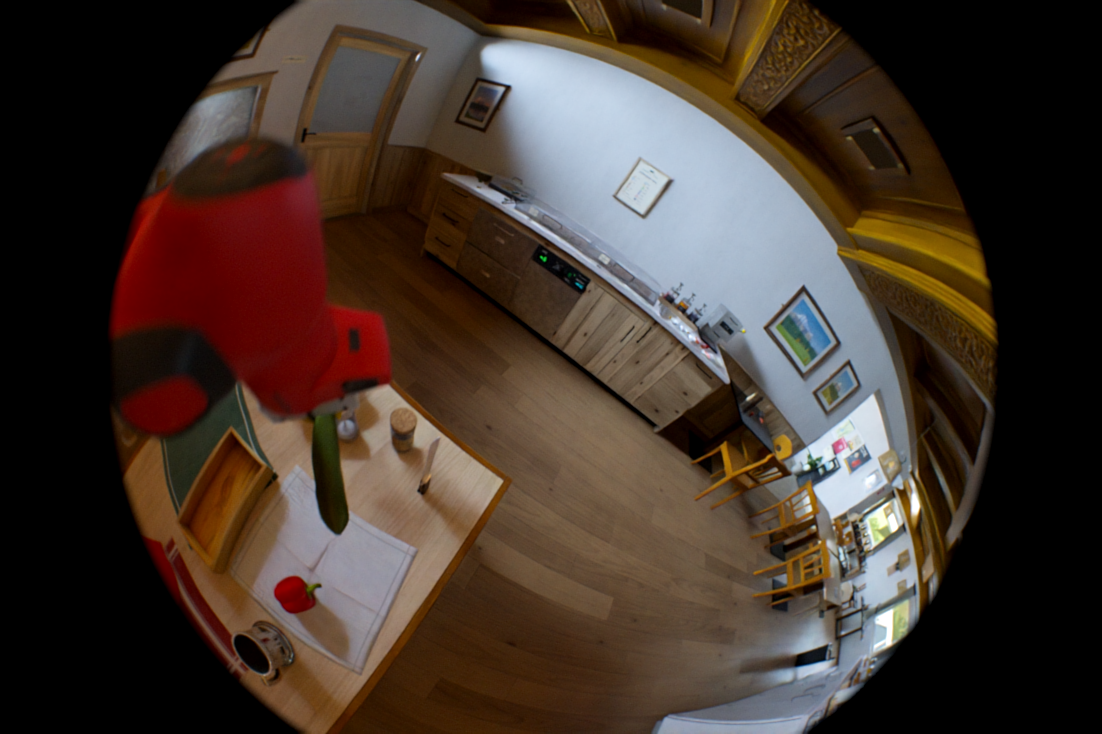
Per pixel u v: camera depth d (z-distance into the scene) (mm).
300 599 187
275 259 58
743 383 2393
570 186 2126
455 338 1903
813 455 3962
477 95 1796
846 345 1646
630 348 2033
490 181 1981
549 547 1234
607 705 589
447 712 372
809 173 1013
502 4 814
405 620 308
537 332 2393
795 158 1013
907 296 597
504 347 2113
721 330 1932
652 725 452
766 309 1961
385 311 1702
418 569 400
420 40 952
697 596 1325
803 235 1467
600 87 1480
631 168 1835
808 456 3750
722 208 1718
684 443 2523
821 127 596
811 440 2281
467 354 1864
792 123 823
